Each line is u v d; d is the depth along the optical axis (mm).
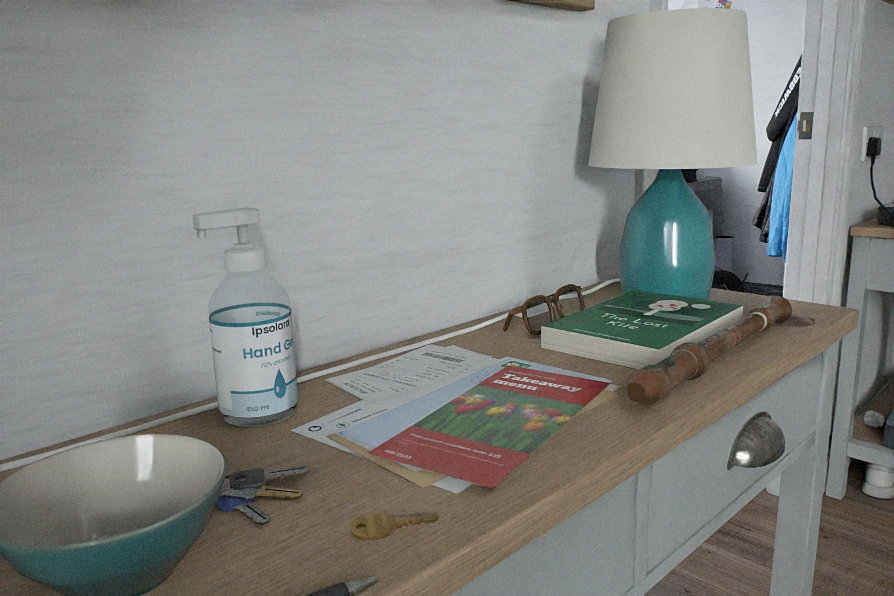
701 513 642
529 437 509
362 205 726
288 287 679
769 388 714
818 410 836
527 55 867
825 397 835
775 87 3027
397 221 762
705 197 3343
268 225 655
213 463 390
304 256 687
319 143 680
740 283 2635
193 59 583
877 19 1750
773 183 2452
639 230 867
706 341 644
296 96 655
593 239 1023
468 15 790
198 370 627
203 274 617
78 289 548
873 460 1850
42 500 379
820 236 1757
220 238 624
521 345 736
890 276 1747
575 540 497
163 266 592
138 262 577
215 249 622
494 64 830
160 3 558
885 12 1786
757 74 3071
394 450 495
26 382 531
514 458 478
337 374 666
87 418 566
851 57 1641
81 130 532
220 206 619
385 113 729
